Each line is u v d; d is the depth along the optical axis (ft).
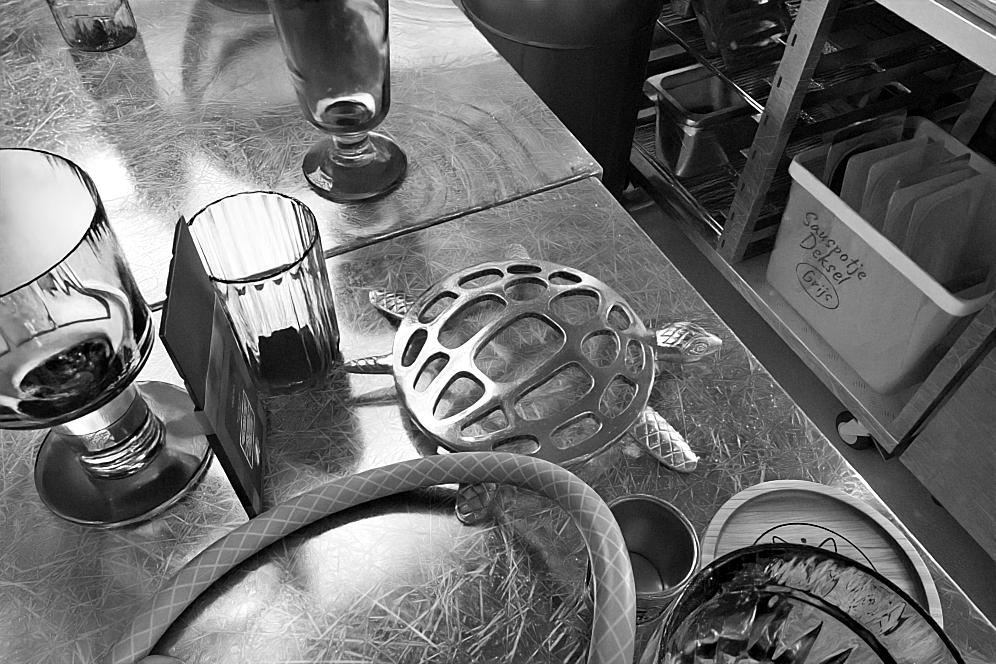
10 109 1.942
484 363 1.465
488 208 1.773
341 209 1.736
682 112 5.043
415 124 1.951
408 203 1.756
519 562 1.212
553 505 1.277
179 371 0.921
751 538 1.222
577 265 1.642
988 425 3.729
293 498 1.225
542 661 1.117
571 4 4.090
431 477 1.230
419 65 2.127
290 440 1.344
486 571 1.202
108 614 1.145
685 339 1.415
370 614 1.154
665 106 5.267
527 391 1.331
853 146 4.377
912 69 4.754
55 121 1.915
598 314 1.449
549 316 1.430
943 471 4.086
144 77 2.051
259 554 1.210
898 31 4.872
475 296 1.468
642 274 1.629
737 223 4.926
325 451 1.332
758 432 1.381
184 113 1.953
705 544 1.198
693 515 1.273
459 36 2.231
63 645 1.115
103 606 1.152
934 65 4.832
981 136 5.871
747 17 4.720
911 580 1.185
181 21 2.240
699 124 5.105
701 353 1.416
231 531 1.188
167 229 1.679
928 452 4.136
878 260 4.065
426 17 2.296
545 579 1.196
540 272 1.525
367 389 1.419
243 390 1.211
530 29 4.209
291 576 1.188
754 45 4.810
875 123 4.478
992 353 3.574
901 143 4.338
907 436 4.262
